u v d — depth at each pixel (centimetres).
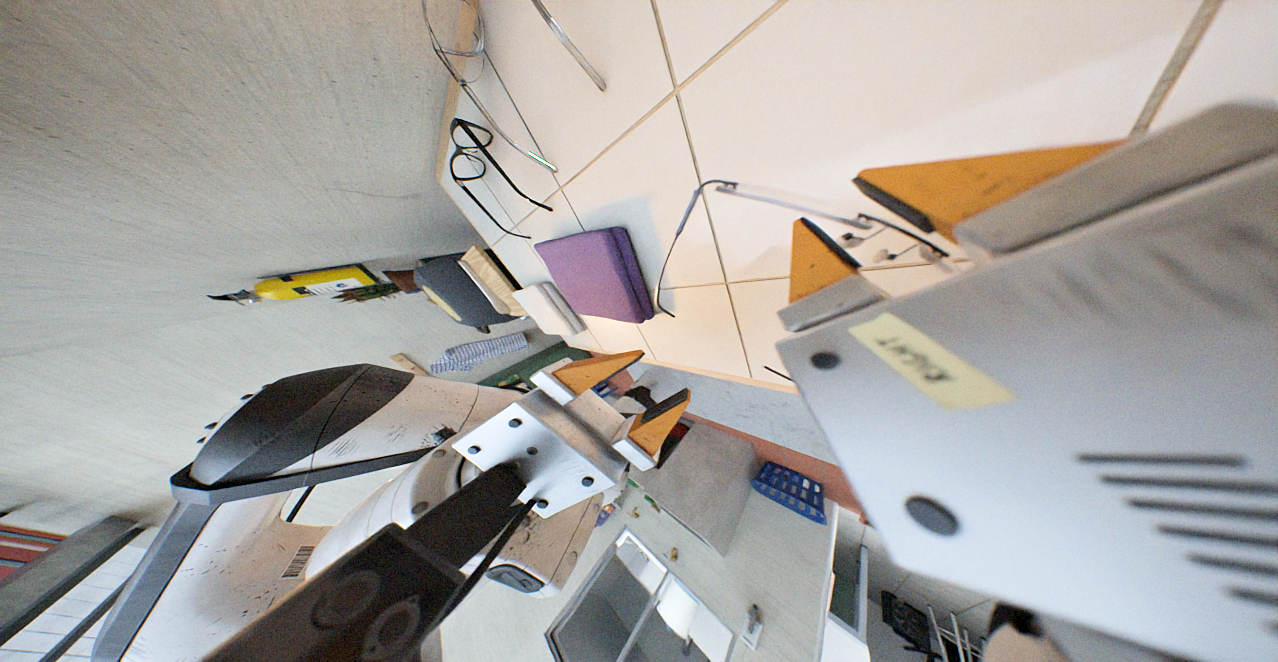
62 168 27.5
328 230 62.3
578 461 10.9
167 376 124.1
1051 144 10.5
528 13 18.9
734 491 176.6
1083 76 9.3
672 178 21.1
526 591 12.3
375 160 40.3
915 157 12.8
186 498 12.7
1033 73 9.8
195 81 22.6
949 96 11.1
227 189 37.8
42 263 43.9
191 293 82.7
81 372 110.2
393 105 30.8
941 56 10.6
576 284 36.9
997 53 9.9
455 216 77.0
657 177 21.8
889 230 15.3
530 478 11.6
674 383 65.5
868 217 7.0
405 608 6.9
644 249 28.7
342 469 15.3
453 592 8.0
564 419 11.7
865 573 191.4
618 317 36.1
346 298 129.9
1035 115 10.3
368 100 29.2
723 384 54.8
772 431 56.2
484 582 34.0
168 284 69.4
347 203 51.6
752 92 14.7
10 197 29.3
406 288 127.9
